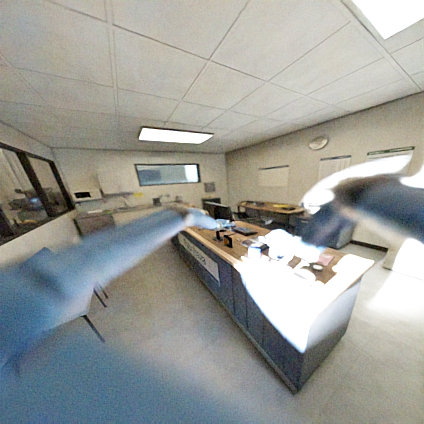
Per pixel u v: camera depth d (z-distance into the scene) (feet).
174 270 7.025
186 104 5.364
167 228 1.203
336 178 8.335
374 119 6.626
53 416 0.275
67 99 4.609
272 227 12.044
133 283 6.285
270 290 2.438
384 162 6.692
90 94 4.435
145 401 0.287
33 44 2.816
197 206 15.929
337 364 3.214
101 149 10.893
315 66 3.872
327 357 3.347
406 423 2.417
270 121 7.558
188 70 3.727
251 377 3.094
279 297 2.301
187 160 14.213
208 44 3.049
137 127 7.223
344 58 3.662
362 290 5.150
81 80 3.836
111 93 4.451
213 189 16.030
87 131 7.324
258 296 2.962
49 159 9.006
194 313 4.675
